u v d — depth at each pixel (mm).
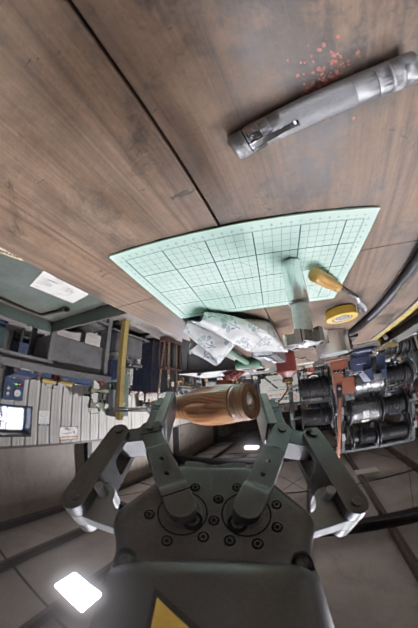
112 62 66
